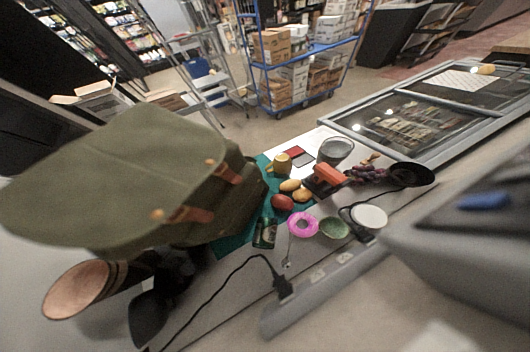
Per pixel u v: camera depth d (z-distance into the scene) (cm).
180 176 17.6
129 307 28.5
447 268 10.3
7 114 127.5
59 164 16.6
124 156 17.7
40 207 14.3
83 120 194.4
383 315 14.6
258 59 146.8
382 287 18.0
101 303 36.4
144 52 466.5
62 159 16.8
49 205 14.4
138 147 18.3
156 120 20.6
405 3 194.6
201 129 21.1
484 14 261.2
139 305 28.9
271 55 128.9
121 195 15.6
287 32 119.5
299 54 143.4
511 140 46.8
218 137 21.0
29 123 135.8
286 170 50.9
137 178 16.8
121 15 388.3
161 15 385.8
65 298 26.6
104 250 15.3
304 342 16.5
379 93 86.1
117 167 17.0
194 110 103.1
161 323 28.9
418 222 13.5
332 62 168.0
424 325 11.9
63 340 28.7
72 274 28.4
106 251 15.4
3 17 117.1
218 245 42.1
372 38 240.8
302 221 42.8
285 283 24.1
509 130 61.4
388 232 16.0
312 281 23.4
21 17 120.5
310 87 185.3
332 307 19.3
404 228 15.2
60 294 26.5
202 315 33.4
